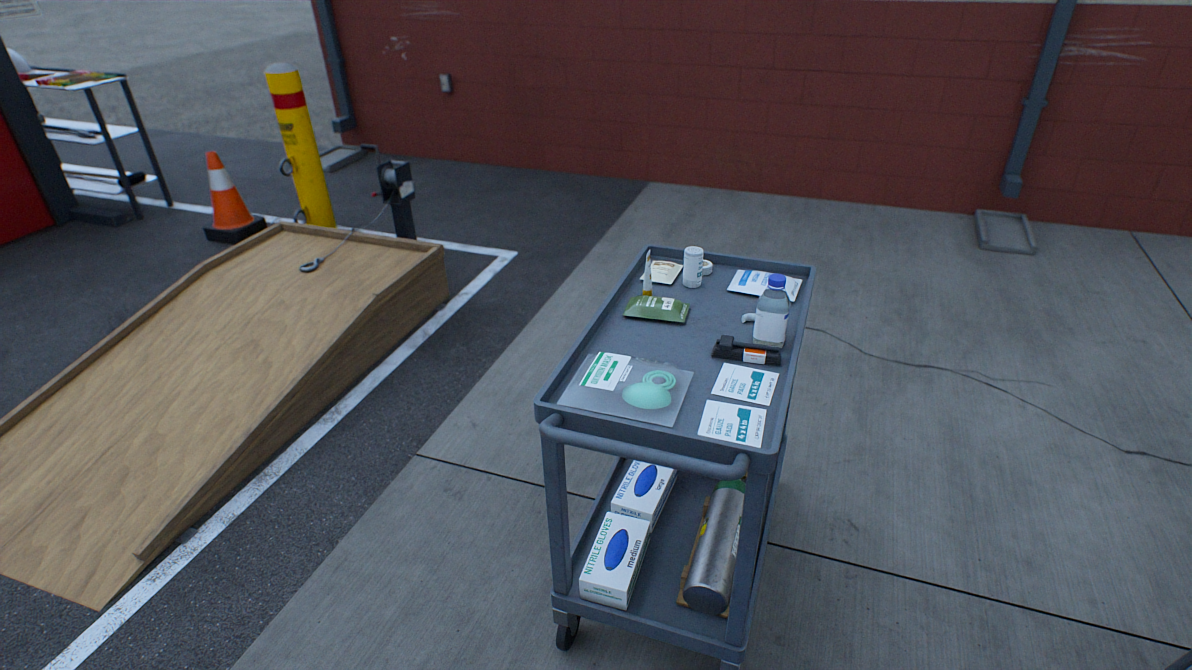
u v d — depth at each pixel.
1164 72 3.700
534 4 4.633
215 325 2.966
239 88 7.802
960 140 4.193
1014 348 3.087
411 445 2.593
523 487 2.397
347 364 2.887
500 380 2.939
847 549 2.148
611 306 1.788
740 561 1.453
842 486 2.378
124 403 2.645
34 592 2.062
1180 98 3.734
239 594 2.042
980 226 4.085
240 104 7.164
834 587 2.030
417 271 3.243
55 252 4.114
